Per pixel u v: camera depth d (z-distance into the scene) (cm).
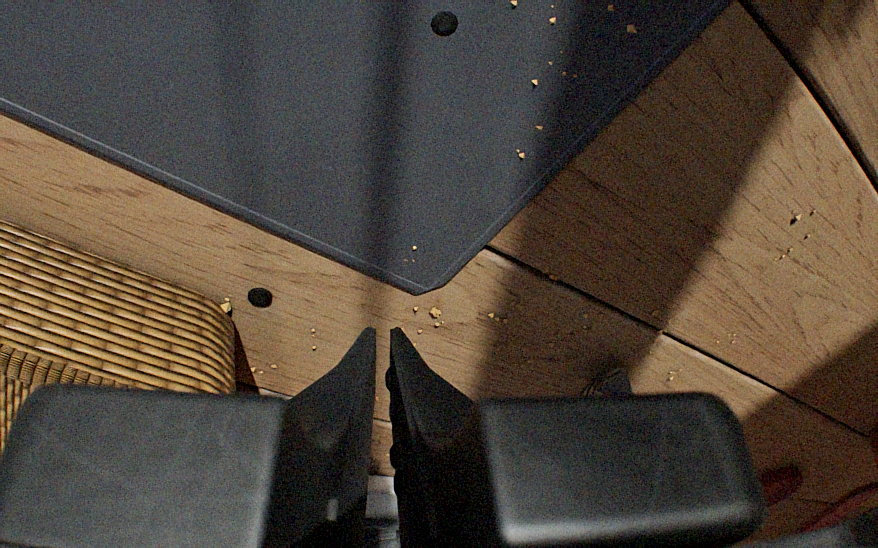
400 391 9.8
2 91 18.2
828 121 25.0
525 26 20.1
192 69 19.4
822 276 34.5
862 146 26.3
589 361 37.5
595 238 29.0
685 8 19.9
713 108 23.8
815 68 22.5
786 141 25.6
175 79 19.5
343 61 20.2
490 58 20.9
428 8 19.1
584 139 24.2
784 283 34.4
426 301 30.9
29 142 20.3
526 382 38.3
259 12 18.3
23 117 19.2
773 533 94.5
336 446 6.5
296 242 26.7
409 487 8.5
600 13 19.9
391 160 23.8
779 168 26.9
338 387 9.5
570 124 23.5
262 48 19.3
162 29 18.0
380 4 18.8
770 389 46.1
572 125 23.6
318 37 19.4
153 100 20.0
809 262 33.1
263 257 27.1
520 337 34.4
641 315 34.5
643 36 20.7
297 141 22.5
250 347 31.9
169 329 24.6
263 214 24.9
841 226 30.9
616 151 25.1
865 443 65.0
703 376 41.7
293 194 24.4
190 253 26.2
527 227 27.9
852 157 26.9
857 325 40.3
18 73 17.8
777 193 28.2
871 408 55.3
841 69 22.6
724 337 38.0
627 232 29.0
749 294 34.6
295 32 19.1
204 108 20.7
